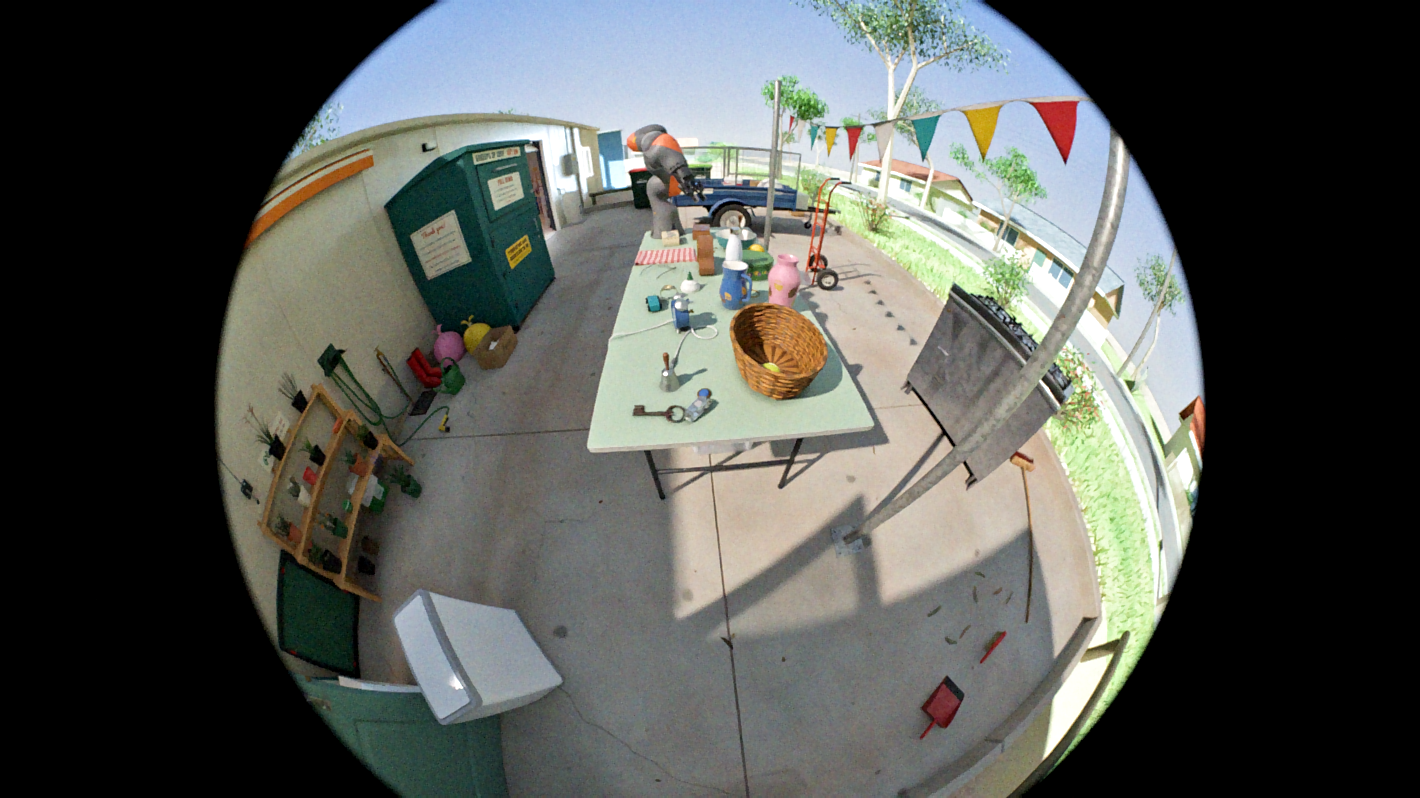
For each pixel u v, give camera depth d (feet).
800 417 2.373
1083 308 0.535
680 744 2.005
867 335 7.304
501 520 3.991
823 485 4.530
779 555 3.830
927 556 3.550
